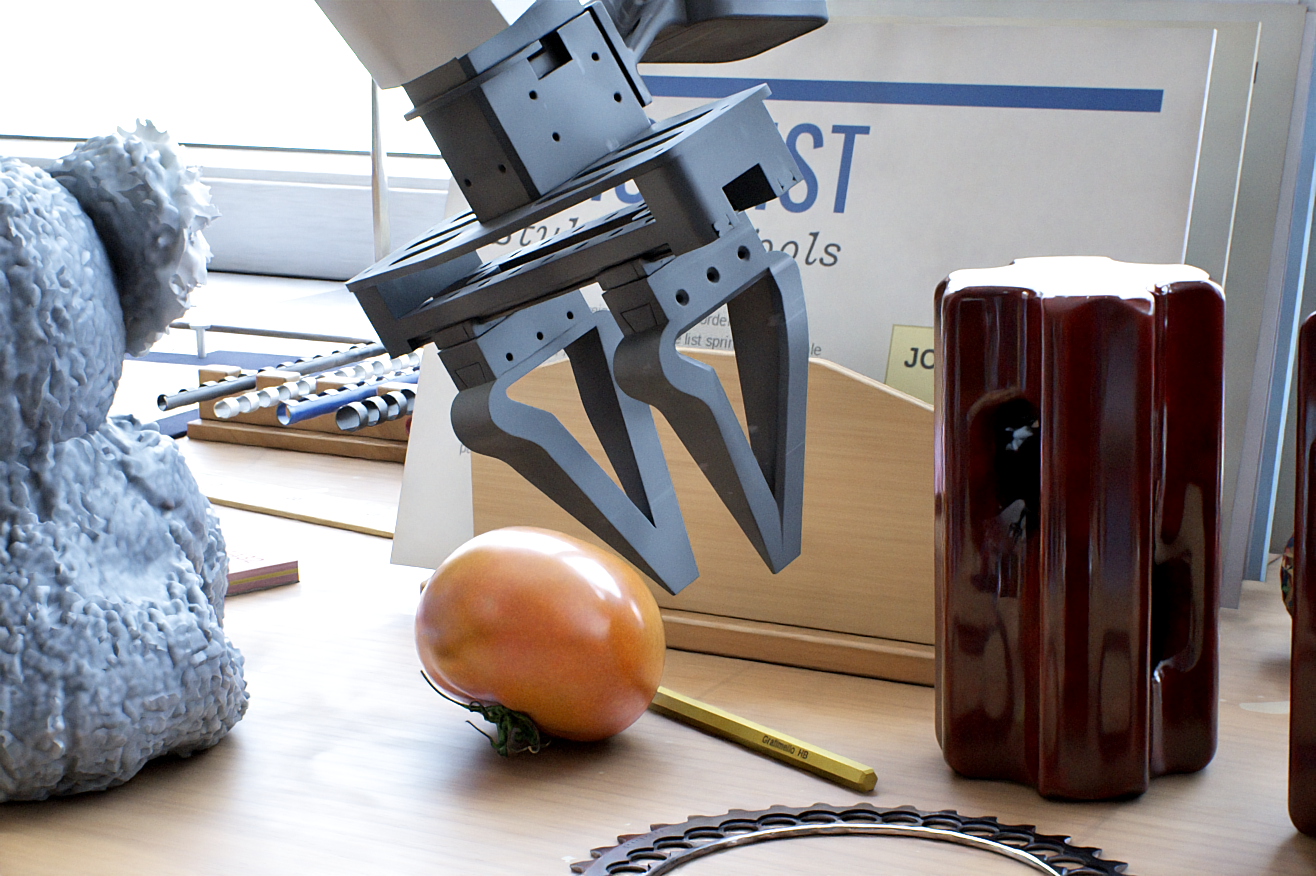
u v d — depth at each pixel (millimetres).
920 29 1018
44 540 875
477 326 780
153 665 874
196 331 1614
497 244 1099
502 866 814
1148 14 1056
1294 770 818
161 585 894
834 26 1036
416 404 1108
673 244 706
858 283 1018
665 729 935
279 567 1125
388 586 1123
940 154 1008
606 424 806
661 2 779
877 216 1017
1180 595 868
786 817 843
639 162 699
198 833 847
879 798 864
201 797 879
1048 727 848
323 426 1376
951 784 875
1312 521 800
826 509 990
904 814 844
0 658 856
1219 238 992
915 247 1008
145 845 838
